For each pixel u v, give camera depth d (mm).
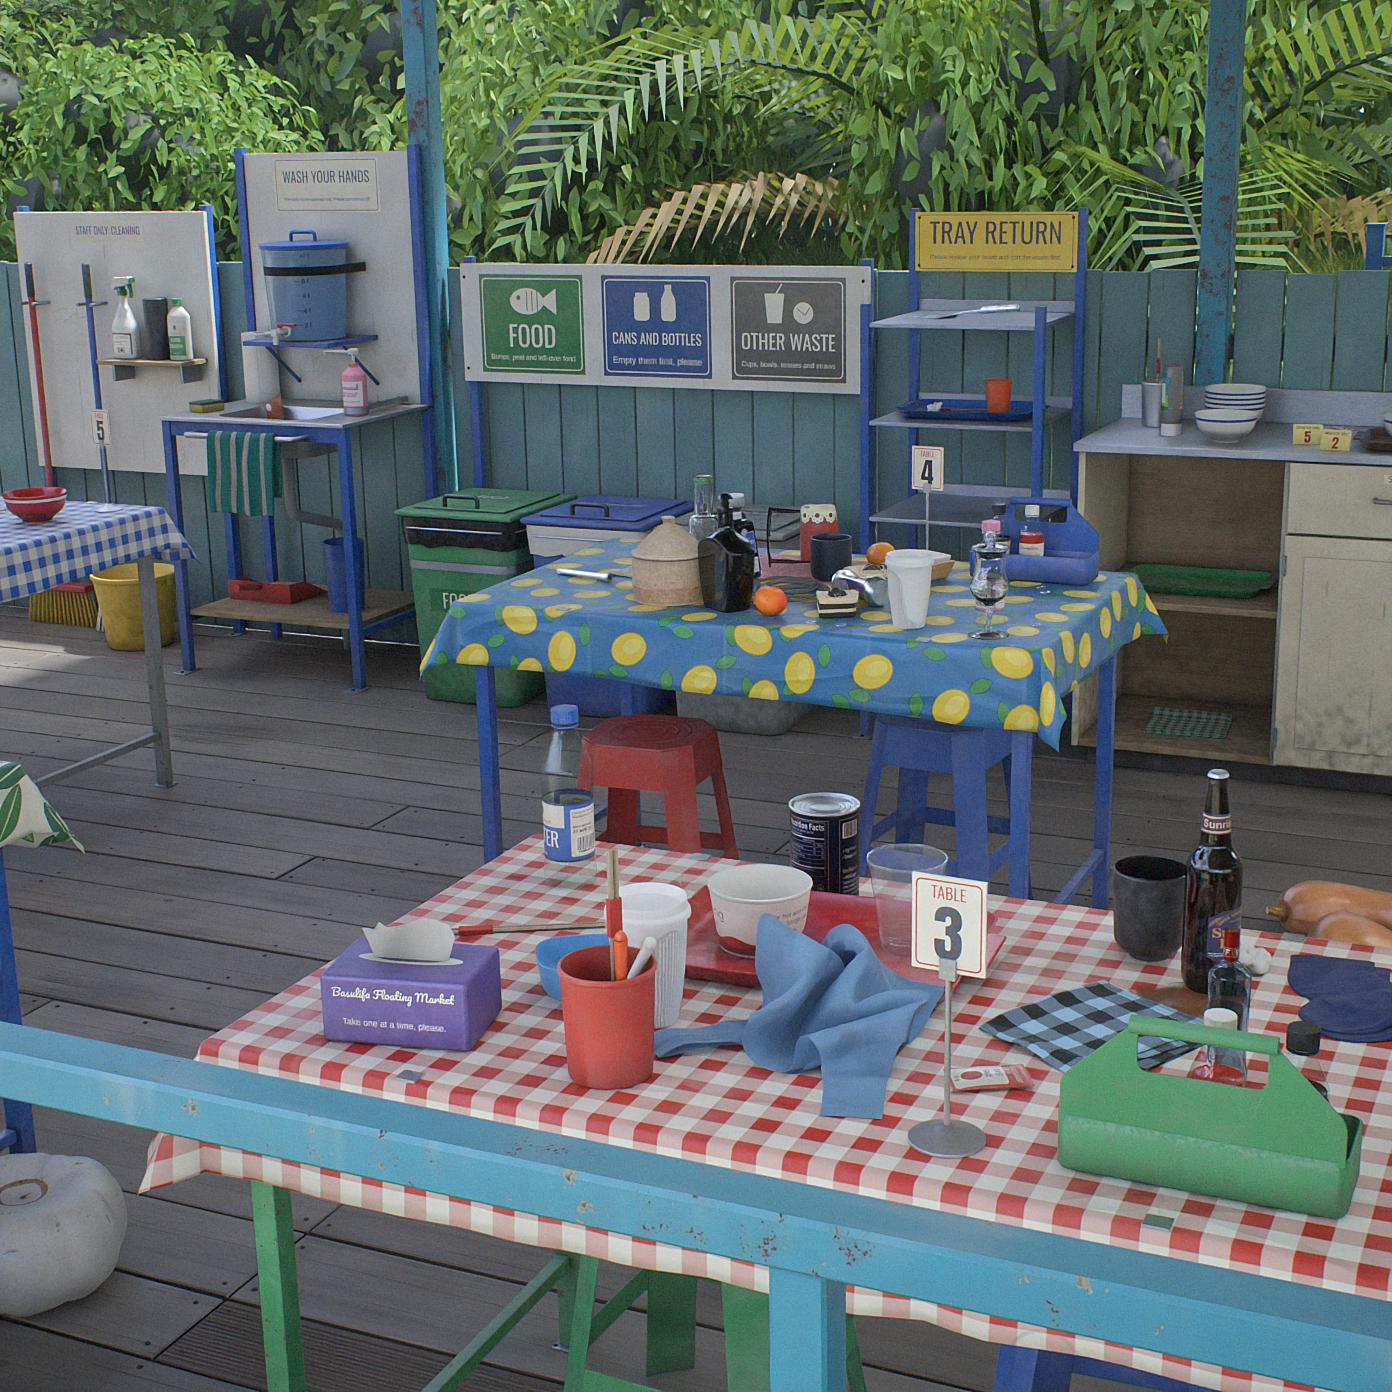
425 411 6582
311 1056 2098
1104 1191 1801
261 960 4293
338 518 6919
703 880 2569
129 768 5645
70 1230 2963
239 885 4726
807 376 6012
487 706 4200
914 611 3822
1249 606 5208
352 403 6326
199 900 4637
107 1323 2981
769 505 5997
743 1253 1332
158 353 6843
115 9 21567
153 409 7030
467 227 11912
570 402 6448
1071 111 10551
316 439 6219
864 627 3860
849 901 2439
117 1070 1541
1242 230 10452
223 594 7199
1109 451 5199
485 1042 2123
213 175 13930
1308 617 5092
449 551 6071
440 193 6469
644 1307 2991
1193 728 5487
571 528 5863
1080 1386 2783
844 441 6099
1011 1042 2097
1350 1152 1744
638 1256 1952
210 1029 3974
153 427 7049
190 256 6814
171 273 6862
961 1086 1990
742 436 6232
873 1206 1324
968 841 4232
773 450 6201
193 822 5173
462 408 6615
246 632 7147
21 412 7383
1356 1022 2117
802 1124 1933
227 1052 2123
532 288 6316
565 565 4473
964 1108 1958
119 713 6182
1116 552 5650
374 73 17632
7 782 3096
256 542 7085
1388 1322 1184
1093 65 11103
